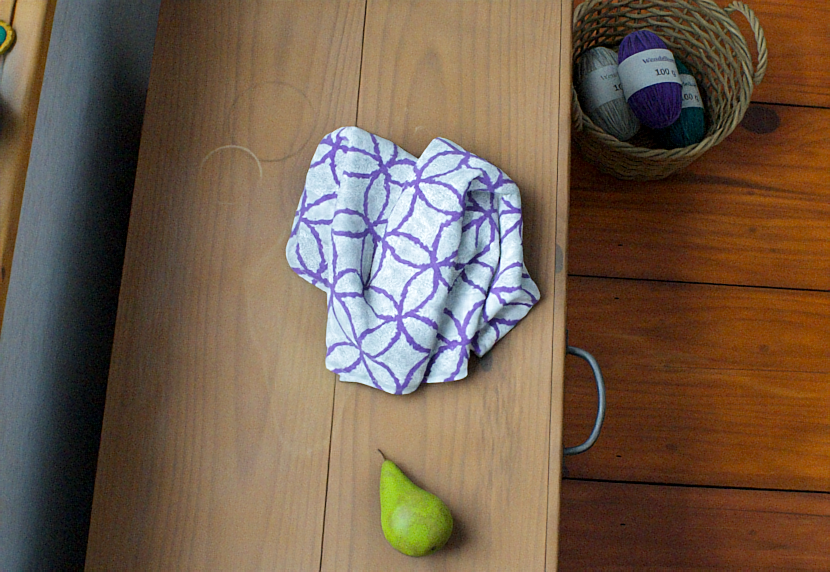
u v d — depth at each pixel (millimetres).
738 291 1717
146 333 1177
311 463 1142
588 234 1740
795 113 1798
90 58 1289
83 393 1347
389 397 1161
